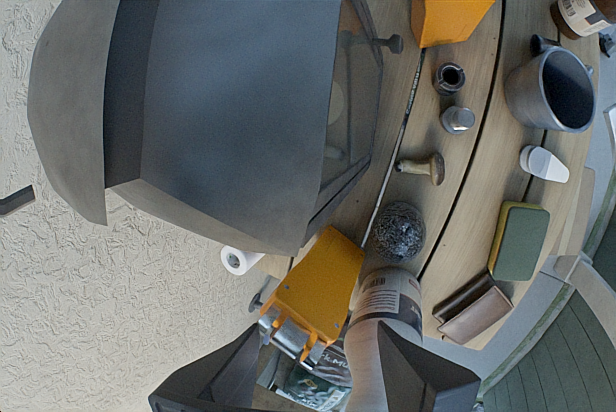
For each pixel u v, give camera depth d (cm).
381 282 28.9
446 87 20.6
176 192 6.2
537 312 89.1
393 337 11.3
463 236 27.8
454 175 26.4
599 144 57.0
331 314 20.7
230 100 5.9
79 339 14.3
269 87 6.2
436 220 28.6
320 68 6.7
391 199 29.8
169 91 5.0
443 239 28.9
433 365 8.0
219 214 7.1
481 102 22.8
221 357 9.4
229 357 9.5
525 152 21.7
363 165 22.8
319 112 7.2
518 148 22.4
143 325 24.3
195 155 6.0
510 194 24.2
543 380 67.9
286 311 18.9
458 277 29.4
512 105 19.9
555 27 14.7
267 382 141.3
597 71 13.3
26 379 6.0
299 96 6.7
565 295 80.7
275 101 6.5
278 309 18.9
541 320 89.2
